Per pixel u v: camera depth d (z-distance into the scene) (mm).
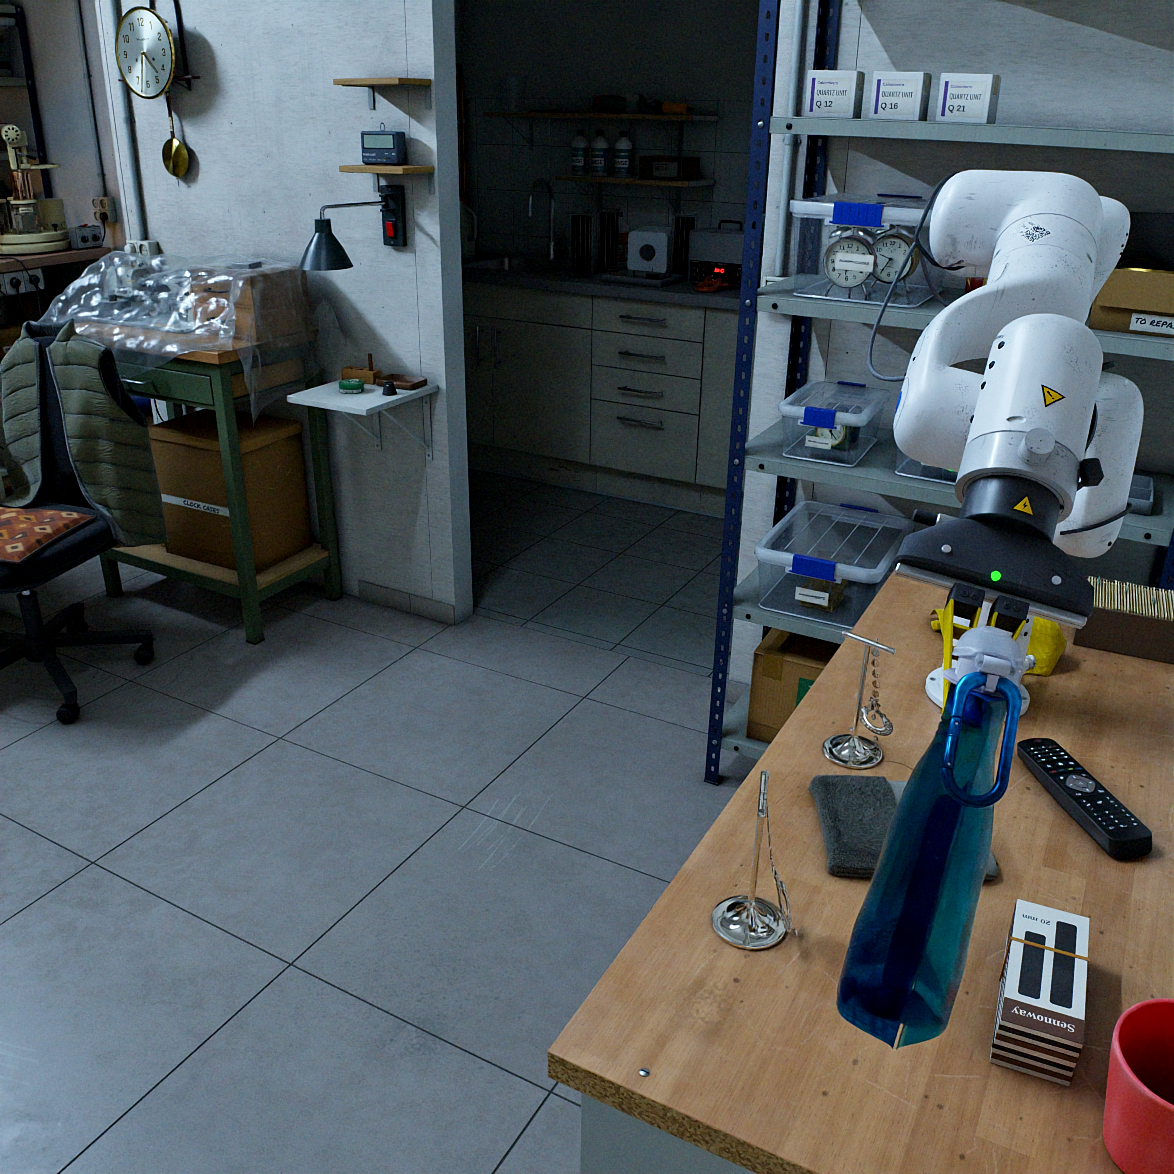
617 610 3510
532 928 2141
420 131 2783
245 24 2926
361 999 1959
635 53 4282
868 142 2253
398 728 2824
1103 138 1704
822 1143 720
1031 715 1251
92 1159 1626
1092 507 1071
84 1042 1840
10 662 2901
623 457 4363
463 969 2033
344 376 3088
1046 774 1102
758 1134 727
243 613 3215
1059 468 643
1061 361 666
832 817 1037
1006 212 875
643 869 2315
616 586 3685
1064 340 672
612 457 4389
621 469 4390
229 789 2555
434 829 2431
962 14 2071
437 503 3240
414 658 3183
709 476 4202
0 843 2340
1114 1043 683
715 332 3962
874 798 1066
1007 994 786
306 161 3001
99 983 1970
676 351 4069
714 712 2530
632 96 4169
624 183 4228
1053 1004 777
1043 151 2095
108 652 3182
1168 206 2022
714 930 913
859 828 1021
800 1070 778
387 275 3012
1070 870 990
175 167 3207
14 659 2909
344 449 3347
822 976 866
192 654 3181
